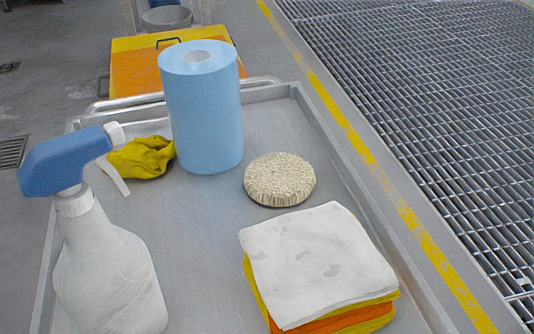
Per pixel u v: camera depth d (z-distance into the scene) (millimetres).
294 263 545
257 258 554
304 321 497
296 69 2858
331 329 511
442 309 527
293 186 708
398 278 599
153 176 772
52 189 385
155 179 779
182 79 668
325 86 2676
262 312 566
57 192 390
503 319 1467
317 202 717
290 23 3435
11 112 2616
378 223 644
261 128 883
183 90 680
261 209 710
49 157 369
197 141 738
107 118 901
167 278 616
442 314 522
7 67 3076
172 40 1828
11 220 1927
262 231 586
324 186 745
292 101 955
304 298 509
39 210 1966
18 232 1870
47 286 583
